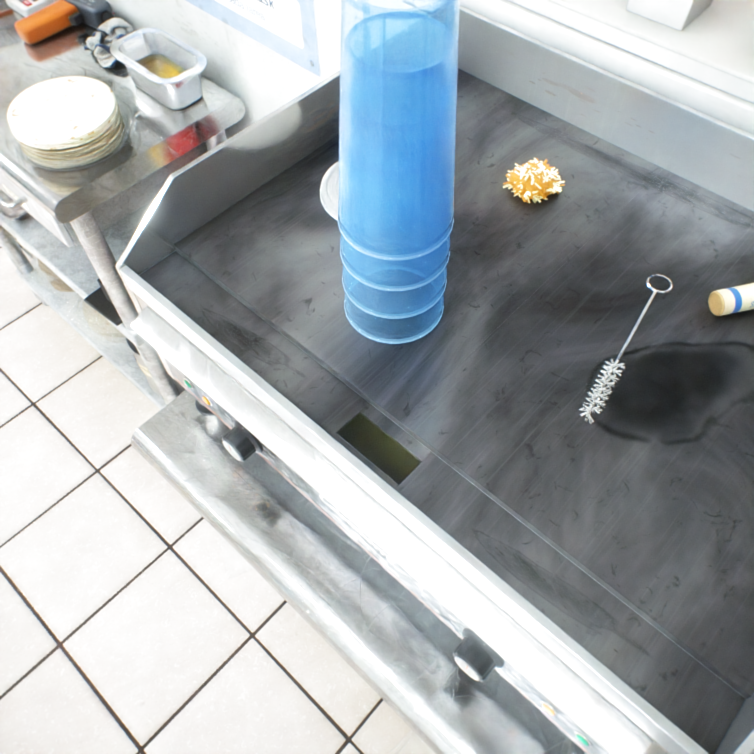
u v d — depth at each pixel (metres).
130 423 1.861
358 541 0.655
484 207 0.690
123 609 1.583
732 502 0.509
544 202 0.692
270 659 1.517
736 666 0.446
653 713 0.420
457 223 0.677
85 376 1.950
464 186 0.708
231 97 1.216
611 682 0.429
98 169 1.110
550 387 0.567
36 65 1.273
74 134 1.072
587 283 0.631
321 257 0.653
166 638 1.545
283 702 1.469
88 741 1.434
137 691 1.485
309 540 0.729
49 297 1.920
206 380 0.604
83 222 1.156
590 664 0.435
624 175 0.713
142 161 1.143
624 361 0.581
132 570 1.633
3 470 1.787
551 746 0.619
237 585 1.609
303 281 0.636
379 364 0.582
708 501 0.509
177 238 0.664
